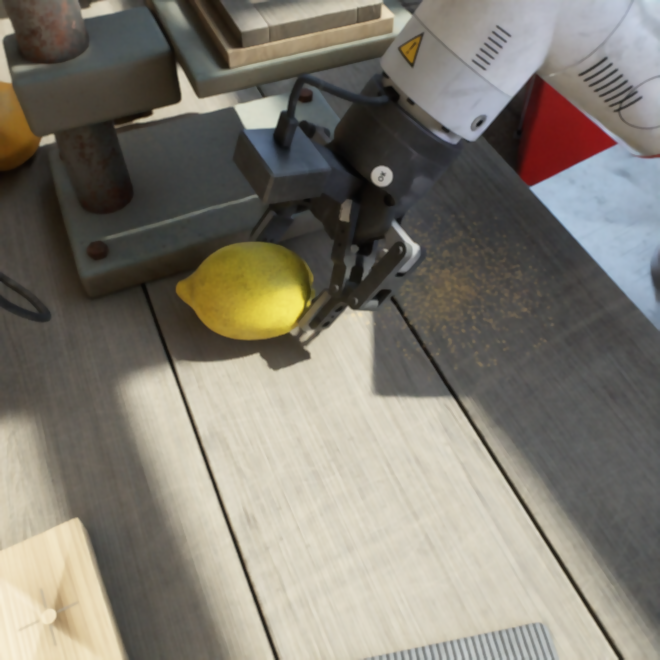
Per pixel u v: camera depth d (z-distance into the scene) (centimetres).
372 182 41.3
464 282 54.6
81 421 46.4
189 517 42.3
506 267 55.7
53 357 49.6
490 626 38.6
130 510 42.6
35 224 58.1
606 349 50.7
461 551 41.3
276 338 51.0
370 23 44.4
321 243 57.1
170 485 43.6
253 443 45.6
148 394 47.8
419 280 54.7
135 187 56.6
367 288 43.4
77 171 51.1
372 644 38.0
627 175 83.5
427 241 57.4
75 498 43.0
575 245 57.3
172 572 40.2
